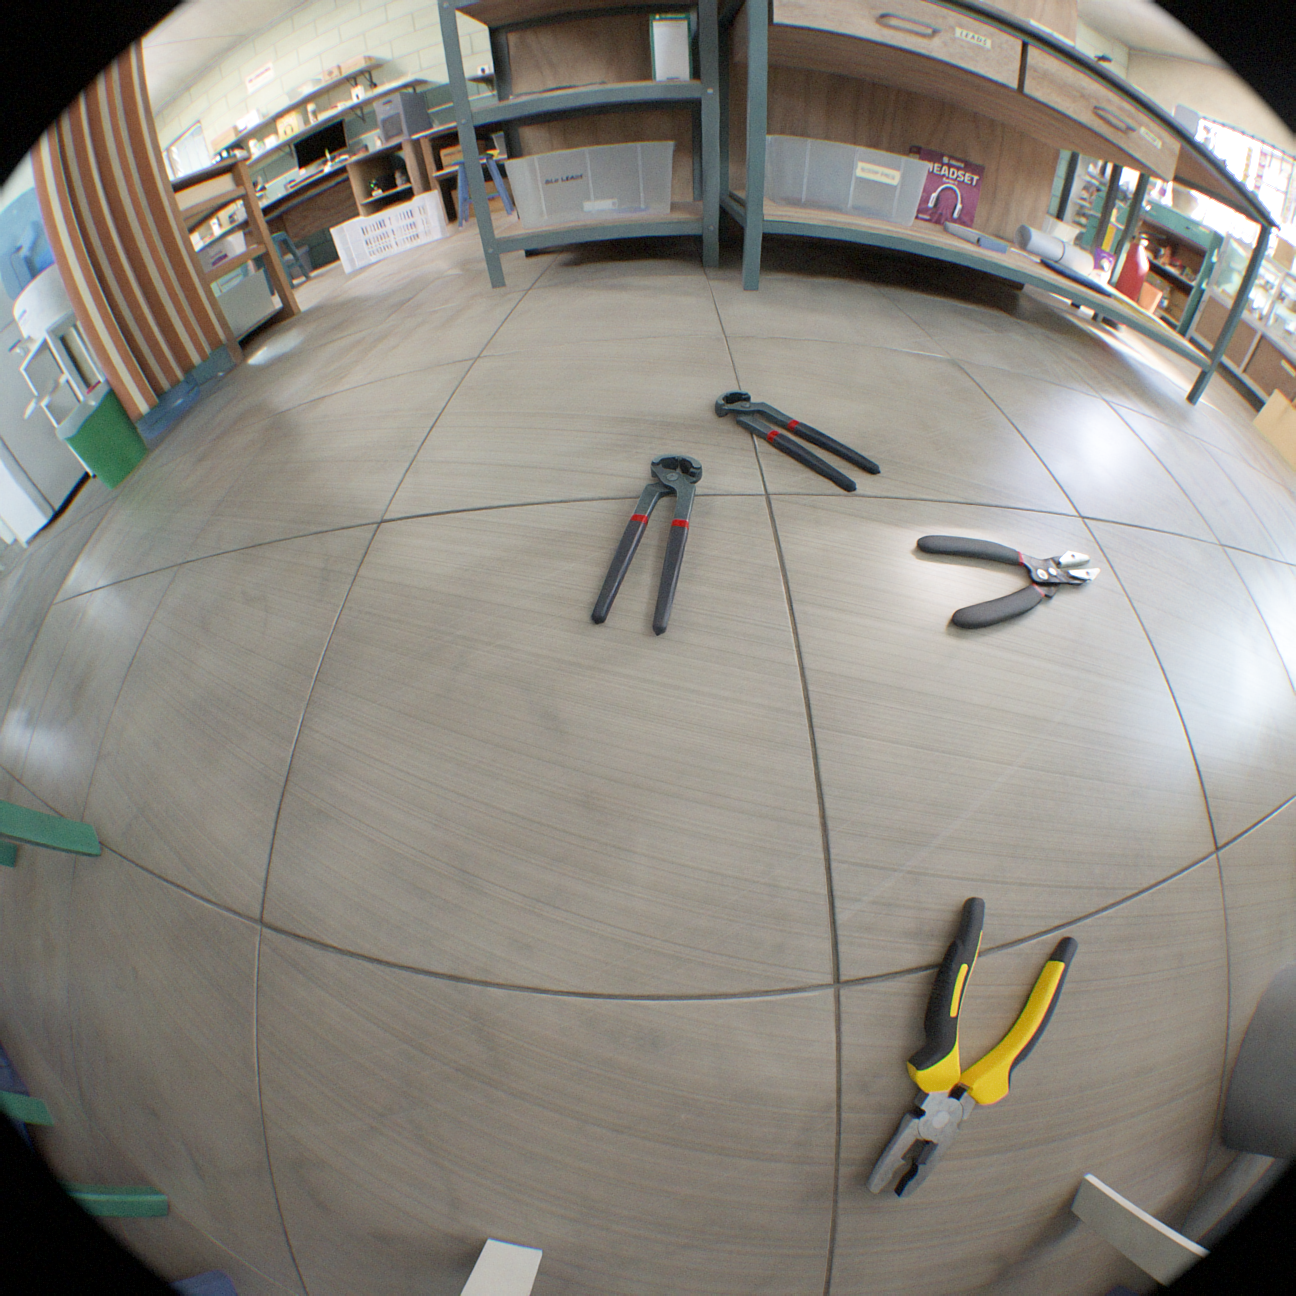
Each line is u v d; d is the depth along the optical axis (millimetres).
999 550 369
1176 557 387
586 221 798
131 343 552
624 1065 200
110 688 340
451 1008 214
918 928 231
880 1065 189
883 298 787
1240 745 252
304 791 286
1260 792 220
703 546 393
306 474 510
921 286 884
